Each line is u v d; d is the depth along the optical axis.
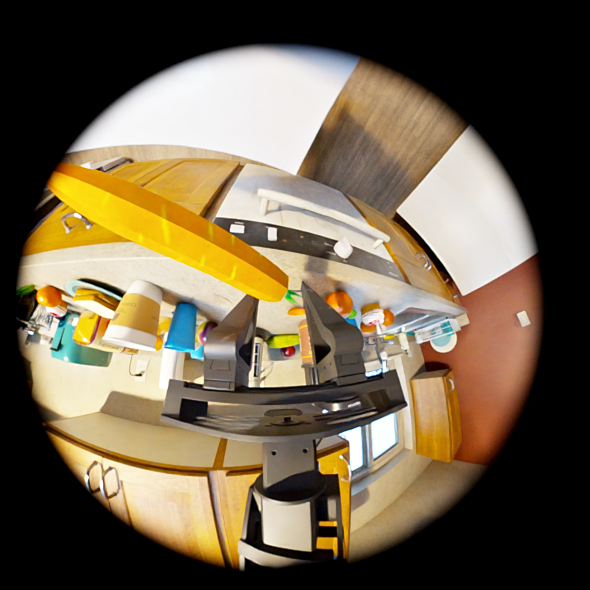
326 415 0.082
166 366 0.446
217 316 0.342
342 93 0.228
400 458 0.595
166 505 0.124
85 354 0.239
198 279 0.196
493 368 0.418
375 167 0.557
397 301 0.326
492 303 0.488
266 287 0.086
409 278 0.381
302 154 0.108
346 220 0.297
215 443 0.385
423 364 1.071
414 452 0.612
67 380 0.275
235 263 0.064
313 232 0.310
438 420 0.566
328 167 0.607
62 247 0.101
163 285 0.197
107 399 0.363
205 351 0.069
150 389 0.481
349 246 0.262
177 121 0.057
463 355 0.703
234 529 0.134
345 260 0.285
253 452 0.349
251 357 0.108
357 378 0.066
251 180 0.390
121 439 0.225
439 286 0.541
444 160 0.285
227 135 0.083
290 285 0.233
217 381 0.065
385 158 0.489
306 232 0.292
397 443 0.721
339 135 0.428
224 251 0.057
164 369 0.439
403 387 0.914
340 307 0.233
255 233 0.243
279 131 0.085
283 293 0.101
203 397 0.060
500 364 0.369
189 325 0.246
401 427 0.785
